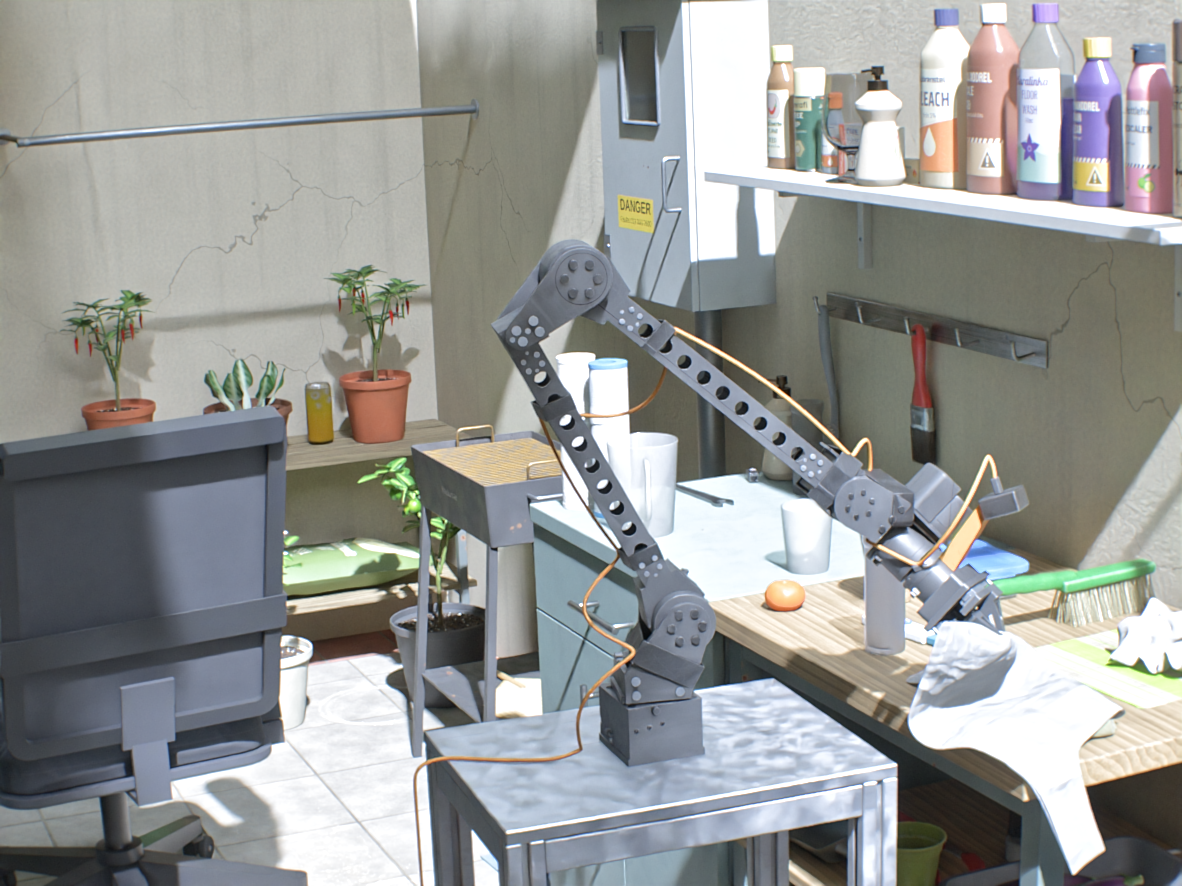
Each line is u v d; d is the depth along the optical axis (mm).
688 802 2074
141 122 4904
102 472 3049
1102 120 2494
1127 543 2715
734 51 3442
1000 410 2962
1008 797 2163
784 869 2457
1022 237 2857
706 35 3416
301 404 5195
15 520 3009
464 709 4158
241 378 5024
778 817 2114
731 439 3788
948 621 2196
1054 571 2809
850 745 2209
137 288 4974
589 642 3186
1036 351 2853
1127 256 2640
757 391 3668
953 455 3095
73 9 4787
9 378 4887
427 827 4049
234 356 5103
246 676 3338
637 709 2168
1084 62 2669
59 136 4434
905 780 2942
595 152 4201
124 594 3157
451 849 2310
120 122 4883
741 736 2254
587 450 2134
